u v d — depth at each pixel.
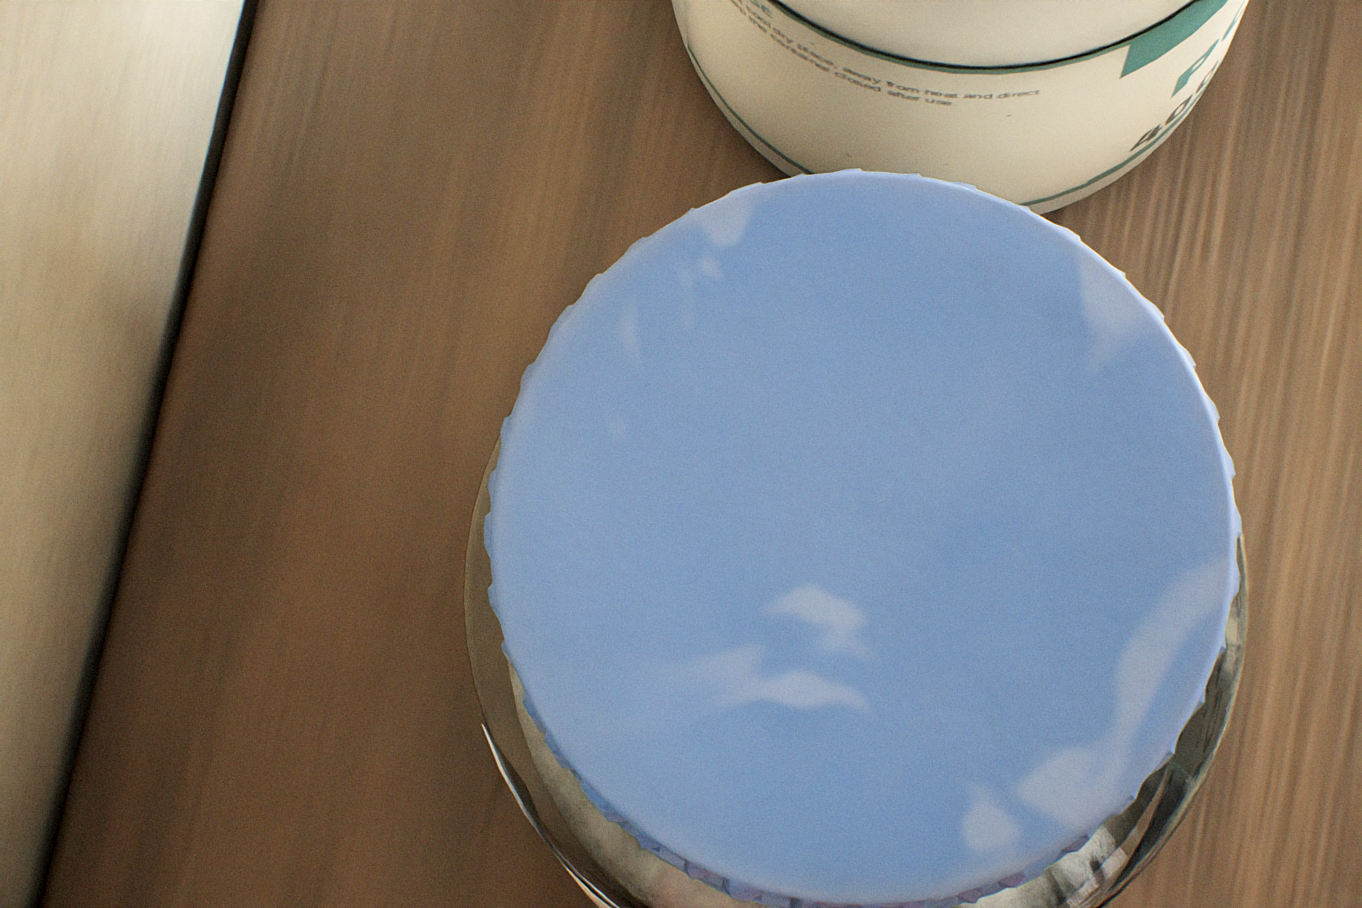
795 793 0.346
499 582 0.351
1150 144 0.479
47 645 0.463
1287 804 0.476
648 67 0.500
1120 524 0.351
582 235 0.496
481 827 0.479
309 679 0.483
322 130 0.500
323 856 0.478
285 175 0.499
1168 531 0.350
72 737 0.488
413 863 0.478
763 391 0.354
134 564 0.487
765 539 0.351
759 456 0.353
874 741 0.347
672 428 0.354
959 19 0.407
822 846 0.345
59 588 0.463
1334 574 0.483
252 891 0.478
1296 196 0.494
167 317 0.496
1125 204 0.494
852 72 0.427
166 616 0.486
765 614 0.350
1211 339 0.490
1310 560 0.483
